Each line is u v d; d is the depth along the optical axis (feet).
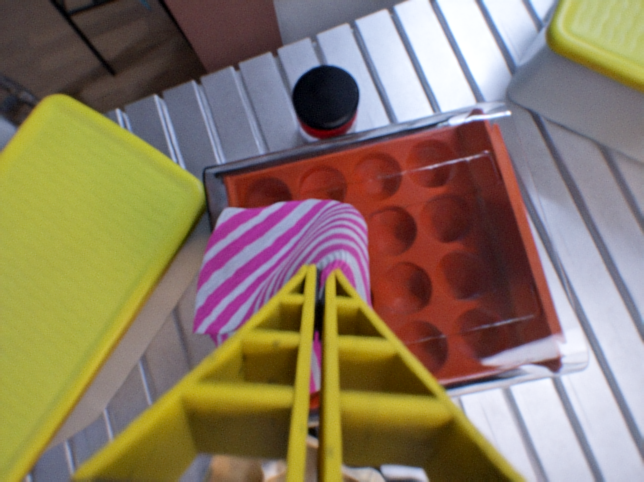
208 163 1.282
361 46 1.352
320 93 1.011
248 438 0.225
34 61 4.546
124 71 4.426
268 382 0.272
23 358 0.883
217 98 1.319
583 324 1.137
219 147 1.331
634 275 1.121
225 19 2.330
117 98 4.375
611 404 1.070
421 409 0.201
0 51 4.609
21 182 0.957
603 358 1.098
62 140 0.967
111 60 4.464
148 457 0.192
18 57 4.574
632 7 0.908
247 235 0.760
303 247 0.519
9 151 0.963
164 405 0.191
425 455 0.228
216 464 1.081
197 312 0.756
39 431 0.842
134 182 0.933
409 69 1.282
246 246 0.757
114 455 0.167
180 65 4.382
